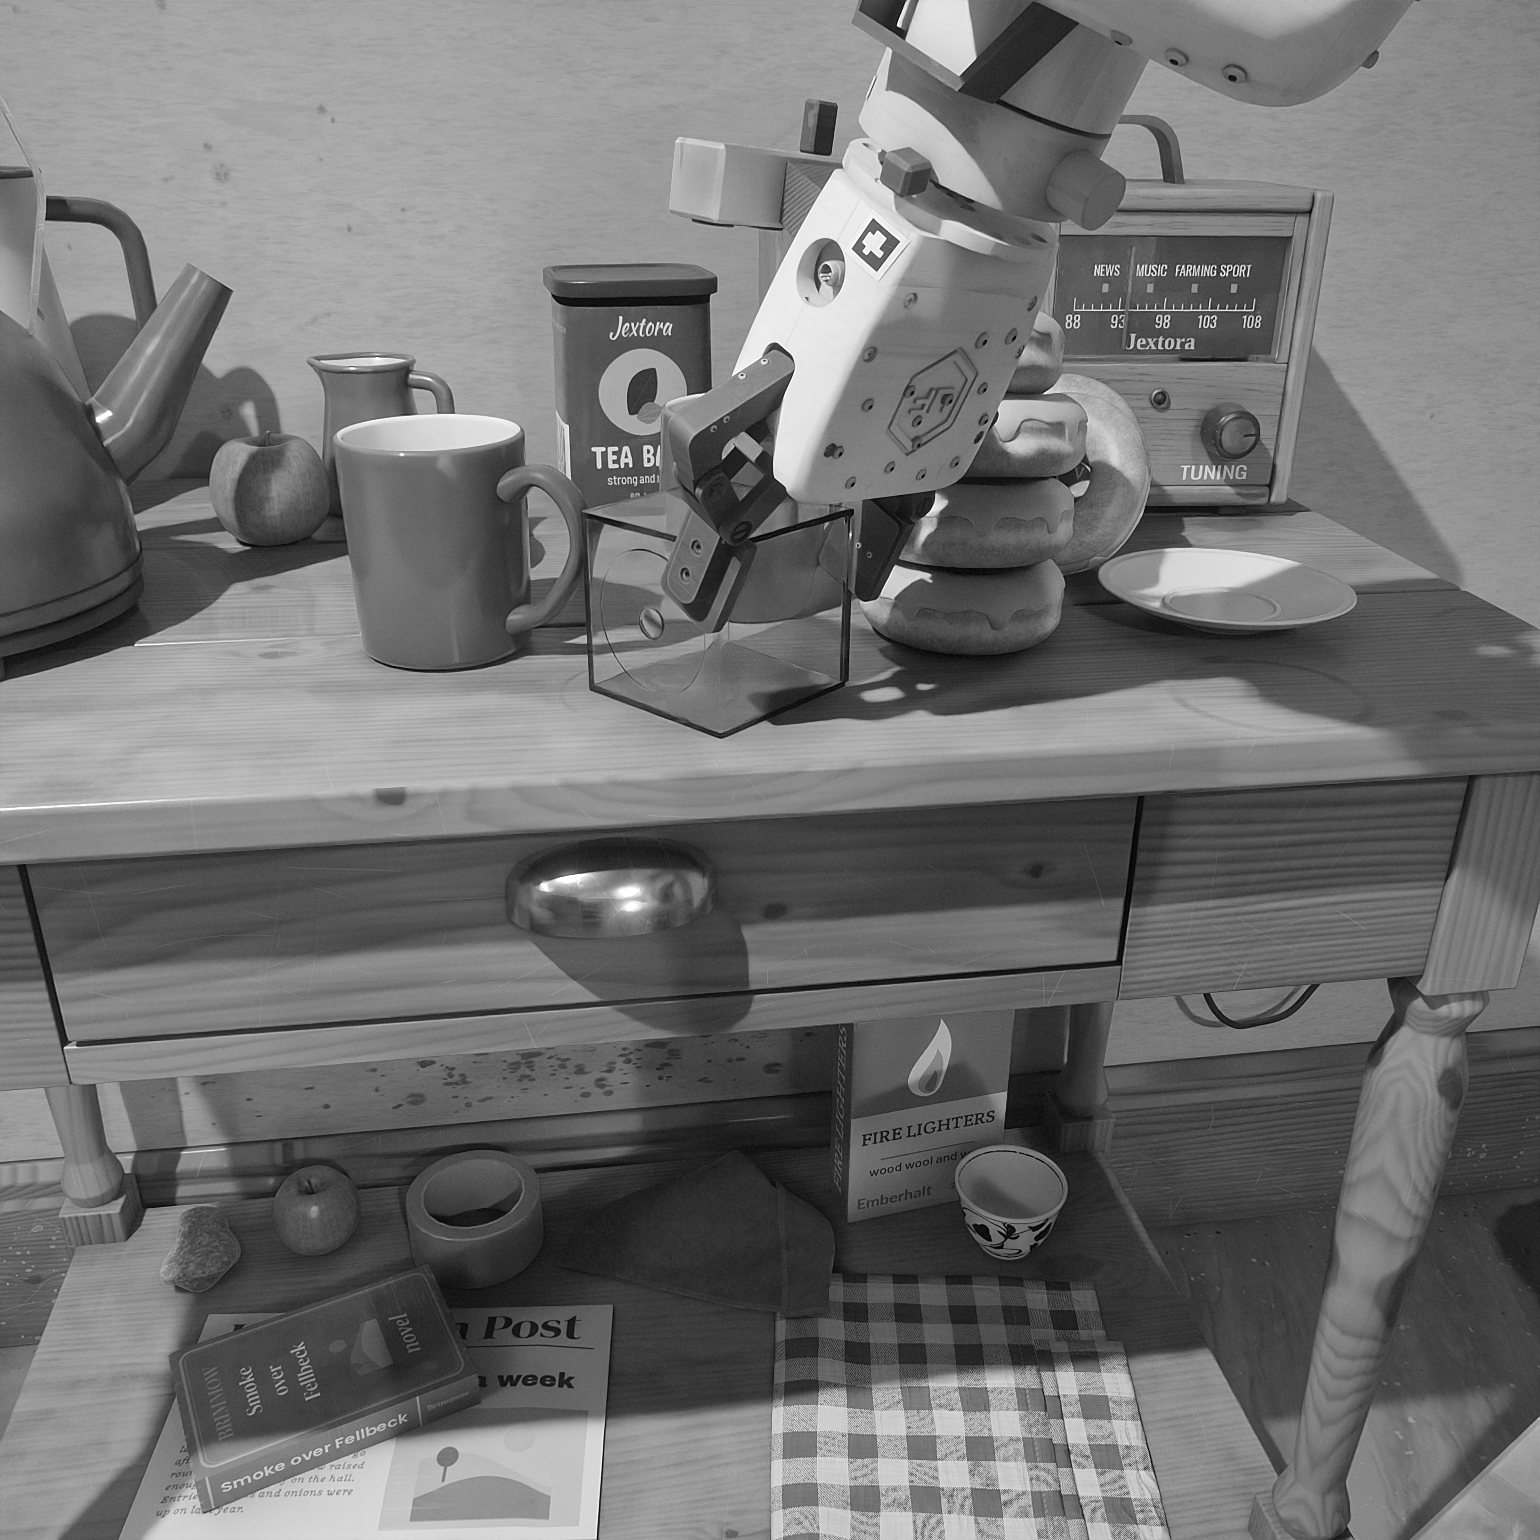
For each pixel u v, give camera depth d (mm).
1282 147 978
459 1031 595
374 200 907
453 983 583
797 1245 1086
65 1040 575
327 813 514
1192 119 962
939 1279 1062
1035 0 357
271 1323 974
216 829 510
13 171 744
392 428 635
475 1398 945
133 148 875
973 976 624
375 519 588
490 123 899
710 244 949
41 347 627
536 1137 1211
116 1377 976
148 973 560
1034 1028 1261
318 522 793
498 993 588
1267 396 832
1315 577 700
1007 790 552
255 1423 899
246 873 549
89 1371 980
